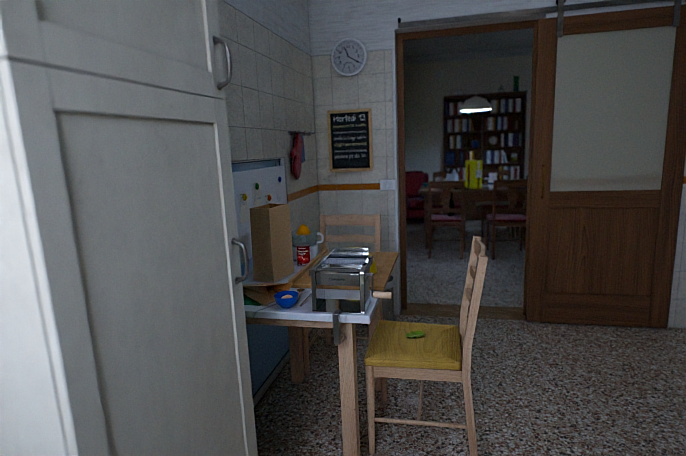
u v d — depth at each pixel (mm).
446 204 5021
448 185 4941
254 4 2309
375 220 2801
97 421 725
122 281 791
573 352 2774
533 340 2963
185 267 983
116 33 775
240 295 1228
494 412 2197
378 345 1966
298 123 2982
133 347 820
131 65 801
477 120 7450
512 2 2902
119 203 784
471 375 2553
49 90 636
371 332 2377
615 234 3004
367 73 3195
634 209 2947
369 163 3311
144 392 850
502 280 4257
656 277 2991
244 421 1258
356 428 1752
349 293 1802
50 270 638
